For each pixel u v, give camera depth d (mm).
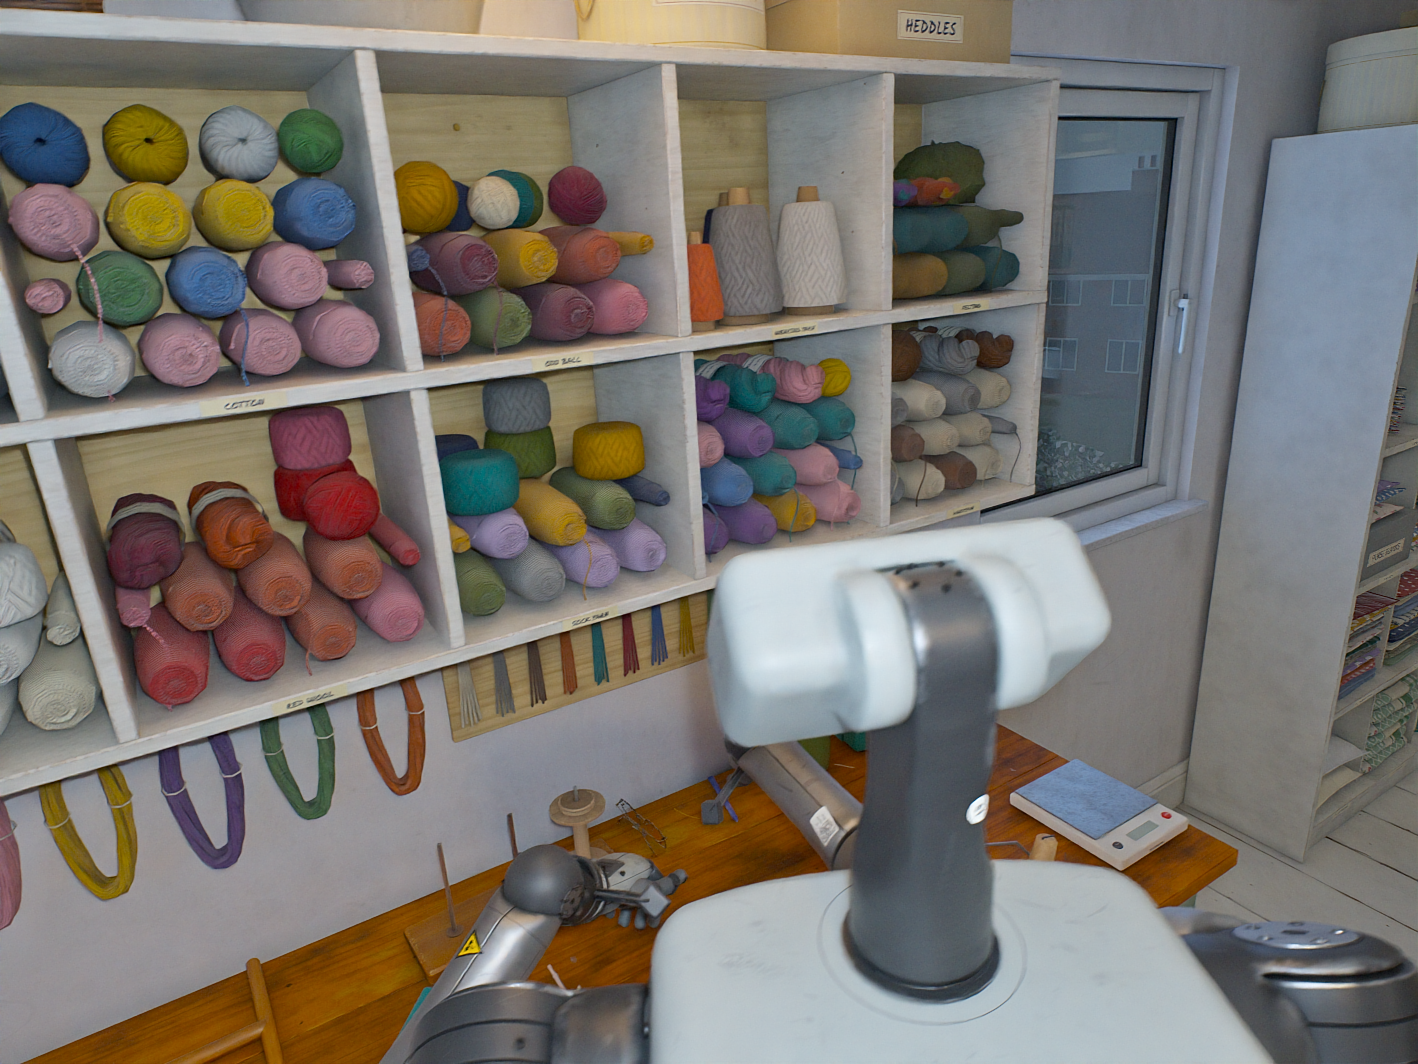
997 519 2003
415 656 1029
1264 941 503
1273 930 524
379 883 1360
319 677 992
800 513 1307
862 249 1268
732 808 1547
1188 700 2567
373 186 889
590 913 879
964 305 1338
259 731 1211
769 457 1284
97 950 1170
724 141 1355
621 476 1182
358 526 990
